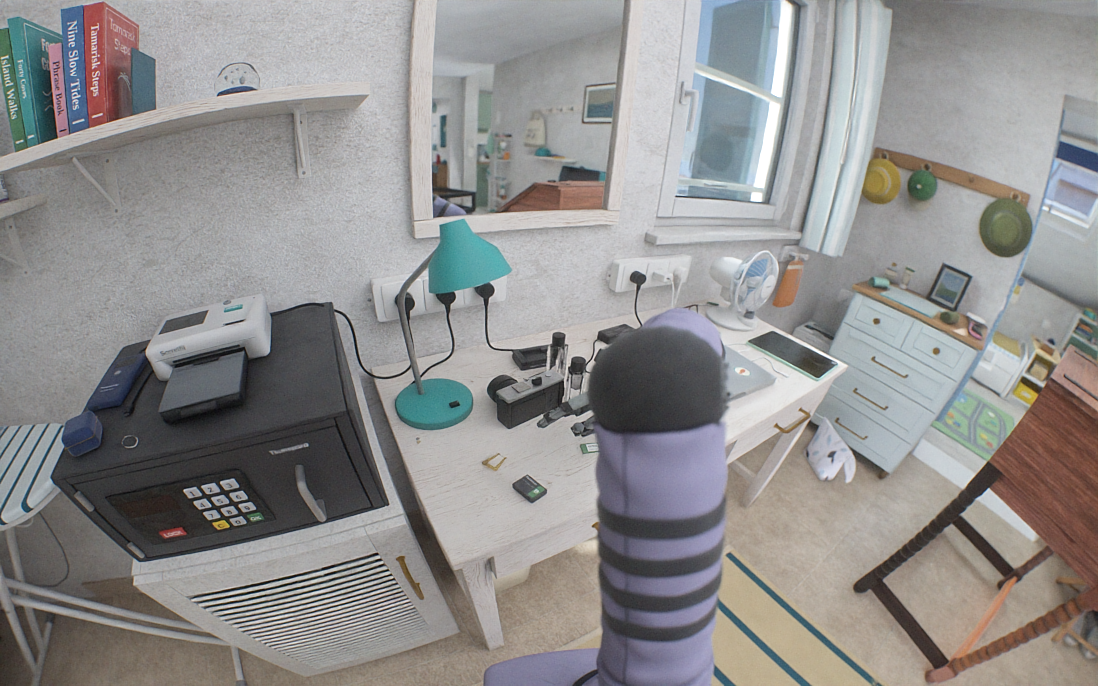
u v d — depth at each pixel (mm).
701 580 227
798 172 1328
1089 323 1602
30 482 243
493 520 523
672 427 230
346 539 462
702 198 1193
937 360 1173
